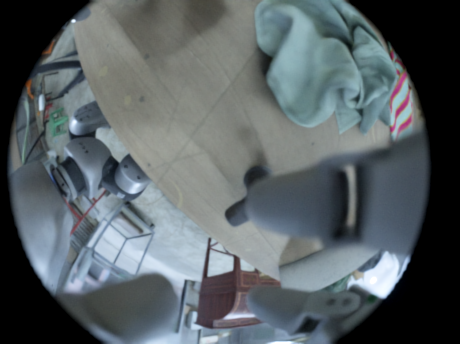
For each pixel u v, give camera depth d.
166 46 0.072
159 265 2.531
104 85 0.085
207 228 0.177
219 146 0.117
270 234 0.180
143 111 0.103
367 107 0.063
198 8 0.050
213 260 1.926
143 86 0.091
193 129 0.110
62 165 0.127
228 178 0.133
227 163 0.124
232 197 0.145
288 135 0.107
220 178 0.133
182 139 0.115
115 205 1.408
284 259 0.240
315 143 0.107
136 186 0.257
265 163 0.122
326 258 0.198
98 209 1.571
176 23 0.059
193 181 0.137
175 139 0.115
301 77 0.074
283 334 1.530
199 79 0.089
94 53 0.059
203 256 1.857
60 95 0.502
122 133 0.114
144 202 1.289
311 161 0.117
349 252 0.161
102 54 0.064
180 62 0.081
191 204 0.154
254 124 0.105
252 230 0.175
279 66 0.068
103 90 0.088
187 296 2.613
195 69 0.085
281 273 0.244
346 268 0.135
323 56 0.059
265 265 0.256
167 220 1.405
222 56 0.078
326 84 0.057
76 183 0.153
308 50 0.057
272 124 0.103
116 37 0.056
